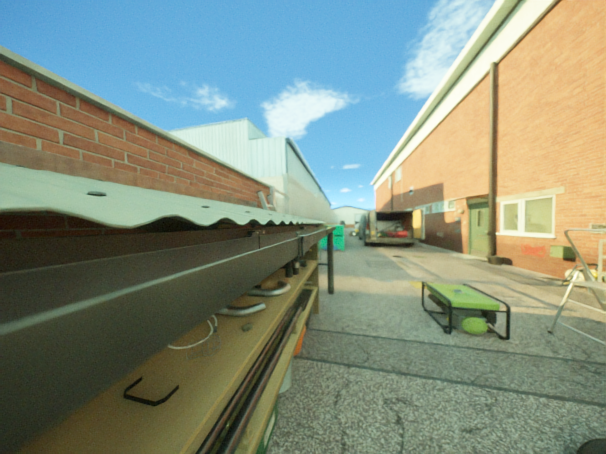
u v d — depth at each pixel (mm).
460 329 1662
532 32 3648
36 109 670
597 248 2762
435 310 2123
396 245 8232
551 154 3351
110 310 73
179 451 330
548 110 3387
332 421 947
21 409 52
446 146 6729
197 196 1388
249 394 702
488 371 1249
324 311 2135
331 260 1982
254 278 190
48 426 57
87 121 804
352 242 9774
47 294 128
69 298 138
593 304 2220
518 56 3943
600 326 1759
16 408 52
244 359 554
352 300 2428
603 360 1333
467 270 3846
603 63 2668
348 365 1319
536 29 3572
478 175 5162
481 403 1030
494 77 4462
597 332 1666
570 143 3072
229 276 148
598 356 1373
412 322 1874
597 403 1021
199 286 118
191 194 1334
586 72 2858
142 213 195
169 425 374
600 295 1570
